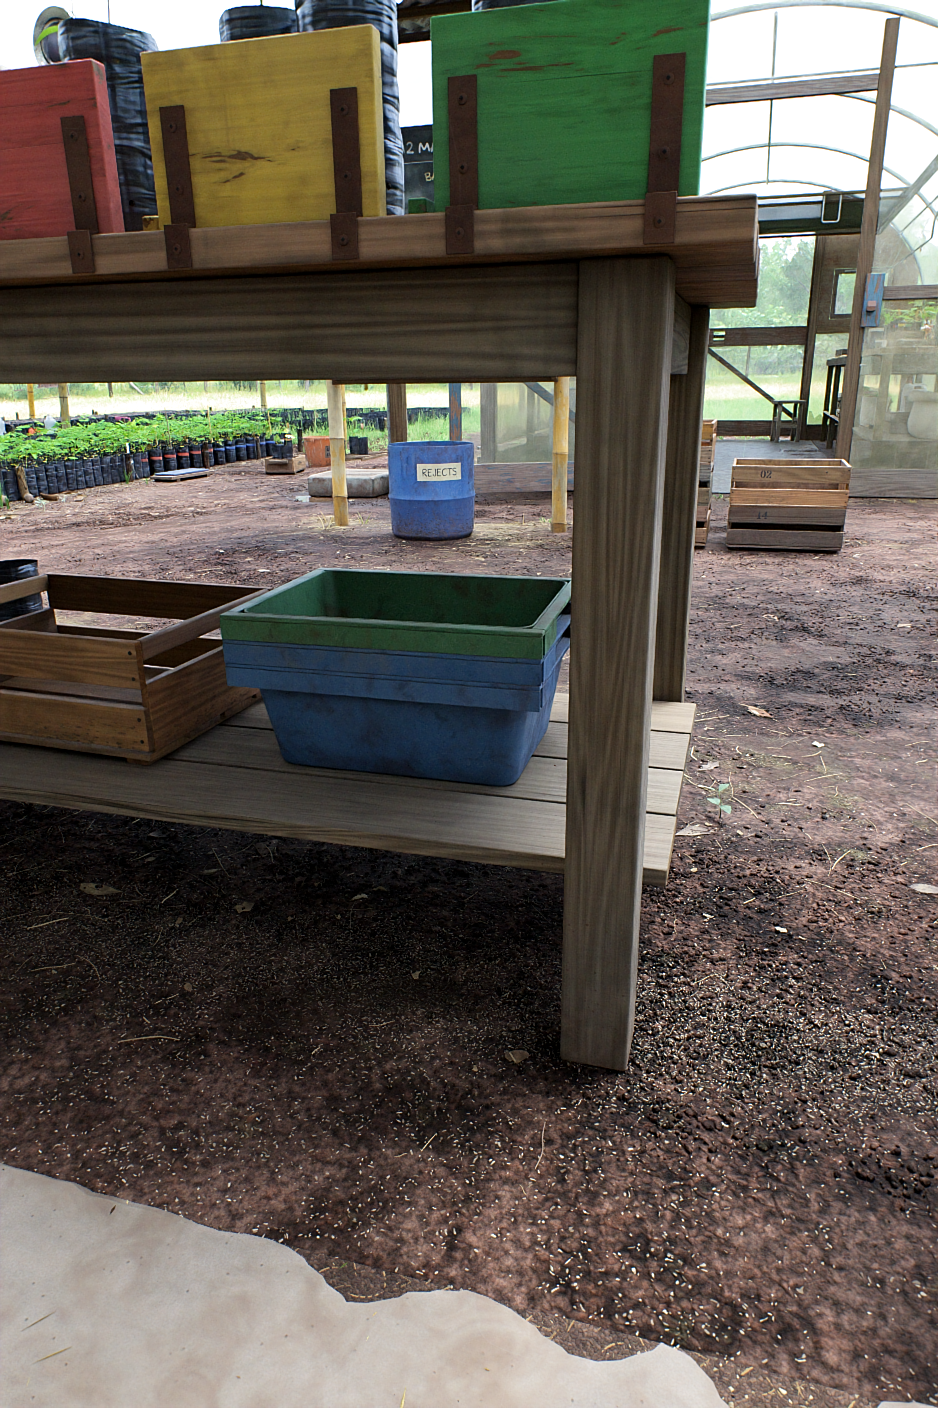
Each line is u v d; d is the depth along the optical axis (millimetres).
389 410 5597
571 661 832
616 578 796
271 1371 675
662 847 1001
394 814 1085
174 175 766
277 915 1252
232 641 1140
